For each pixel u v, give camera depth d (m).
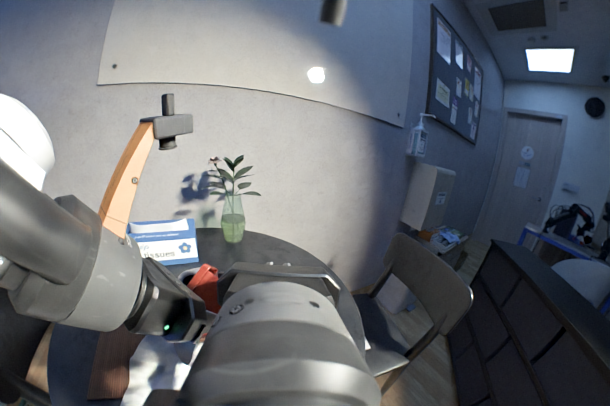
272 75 0.591
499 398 0.272
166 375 0.164
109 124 0.403
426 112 0.991
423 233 1.328
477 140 1.548
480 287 0.758
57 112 0.284
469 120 1.307
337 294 0.171
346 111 0.771
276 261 0.527
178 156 0.551
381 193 1.027
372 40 0.696
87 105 0.341
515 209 1.896
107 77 0.345
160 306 0.114
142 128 0.109
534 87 1.363
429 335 0.439
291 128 0.695
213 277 0.263
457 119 1.193
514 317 0.431
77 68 0.278
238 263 0.177
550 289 0.331
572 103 0.923
